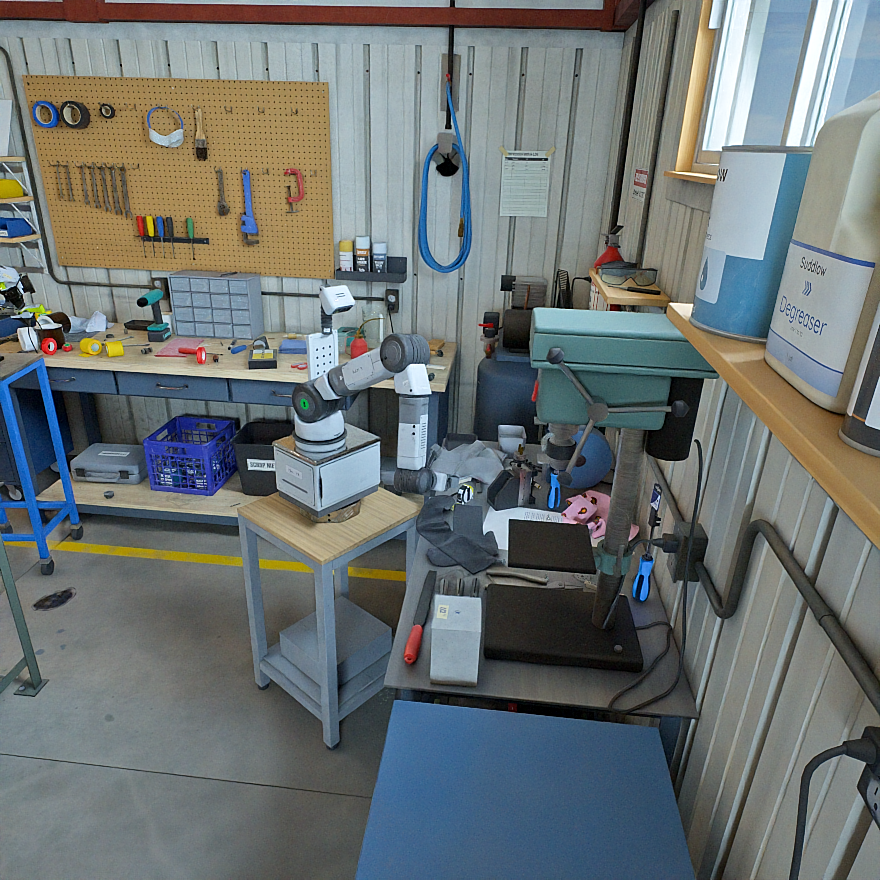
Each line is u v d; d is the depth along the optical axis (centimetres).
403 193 309.4
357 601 285.0
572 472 192.6
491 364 293.4
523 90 288.6
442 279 323.3
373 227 316.9
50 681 238.0
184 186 316.2
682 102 168.2
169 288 320.6
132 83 300.3
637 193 219.7
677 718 127.0
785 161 63.5
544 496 198.8
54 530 329.0
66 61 301.9
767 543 100.1
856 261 47.8
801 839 59.9
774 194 64.9
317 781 204.0
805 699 84.8
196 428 355.8
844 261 49.1
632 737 112.0
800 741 85.7
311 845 185.3
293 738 218.4
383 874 89.7
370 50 287.1
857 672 70.2
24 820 189.6
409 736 110.8
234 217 319.6
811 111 111.2
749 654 103.4
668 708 124.1
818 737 81.0
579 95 285.4
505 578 160.2
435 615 125.9
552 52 280.1
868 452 44.4
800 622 90.0
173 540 324.0
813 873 79.9
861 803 72.1
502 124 293.1
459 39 281.8
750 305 69.3
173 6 283.0
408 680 128.6
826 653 80.5
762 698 97.6
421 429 167.5
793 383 56.2
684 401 115.7
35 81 304.4
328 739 212.0
